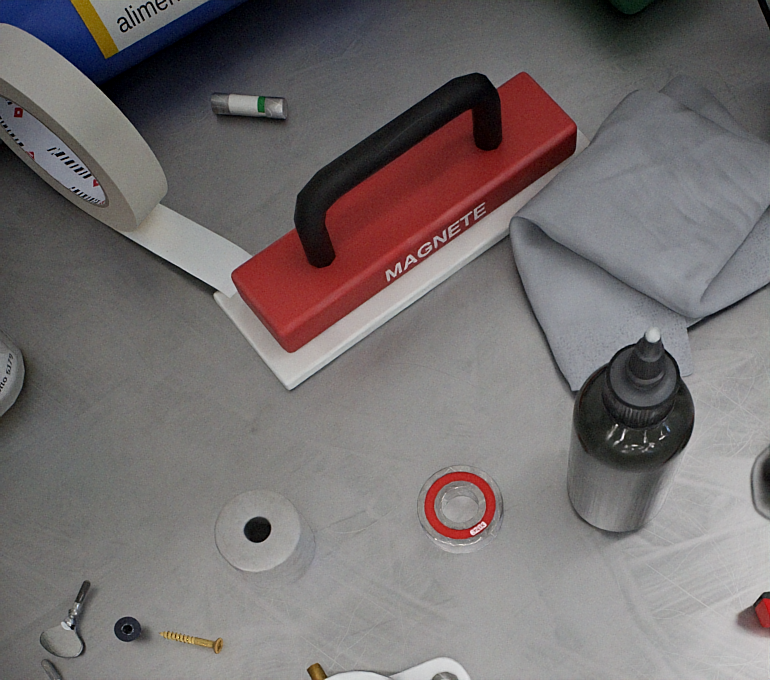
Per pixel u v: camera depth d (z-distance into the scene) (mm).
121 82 534
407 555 467
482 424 482
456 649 456
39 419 489
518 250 485
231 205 514
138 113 529
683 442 386
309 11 542
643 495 417
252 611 463
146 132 526
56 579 469
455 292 499
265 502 444
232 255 495
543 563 464
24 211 517
